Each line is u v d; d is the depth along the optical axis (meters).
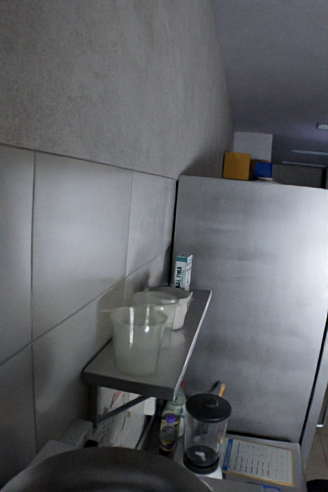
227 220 1.467
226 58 2.750
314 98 3.555
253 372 1.537
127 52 0.738
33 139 0.454
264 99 3.867
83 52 0.548
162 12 0.954
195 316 1.111
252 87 3.469
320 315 1.441
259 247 1.456
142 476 0.372
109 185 0.771
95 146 0.649
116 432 1.021
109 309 0.862
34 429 0.549
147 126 0.959
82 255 0.677
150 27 0.868
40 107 0.457
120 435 1.077
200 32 1.623
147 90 0.917
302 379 1.495
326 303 1.429
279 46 2.378
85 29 0.540
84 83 0.569
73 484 0.360
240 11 1.939
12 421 0.484
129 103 0.796
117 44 0.678
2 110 0.383
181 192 1.490
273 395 1.533
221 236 1.482
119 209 0.853
